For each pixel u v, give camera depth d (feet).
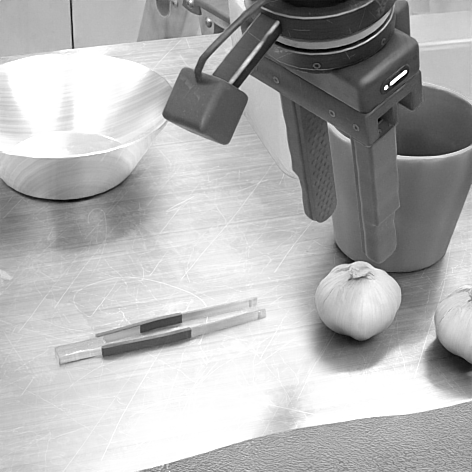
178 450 1.951
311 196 2.014
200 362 2.150
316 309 2.298
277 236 2.516
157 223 2.546
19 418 2.004
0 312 2.259
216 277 2.381
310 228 2.547
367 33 1.588
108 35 7.519
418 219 2.297
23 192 2.608
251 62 1.545
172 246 2.472
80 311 2.270
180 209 2.598
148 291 2.333
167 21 4.864
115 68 2.843
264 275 2.392
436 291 2.360
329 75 1.635
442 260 2.456
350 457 1.927
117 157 2.500
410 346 2.206
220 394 2.076
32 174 2.496
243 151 2.830
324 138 1.941
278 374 2.127
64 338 2.197
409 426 1.991
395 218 2.295
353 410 2.049
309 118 1.878
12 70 2.813
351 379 2.120
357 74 1.603
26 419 2.003
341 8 1.558
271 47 1.630
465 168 2.256
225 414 2.031
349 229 2.383
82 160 2.446
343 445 1.949
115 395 2.065
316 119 1.894
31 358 2.144
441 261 2.453
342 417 2.033
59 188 2.550
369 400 2.072
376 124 1.667
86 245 2.466
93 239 2.486
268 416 2.030
